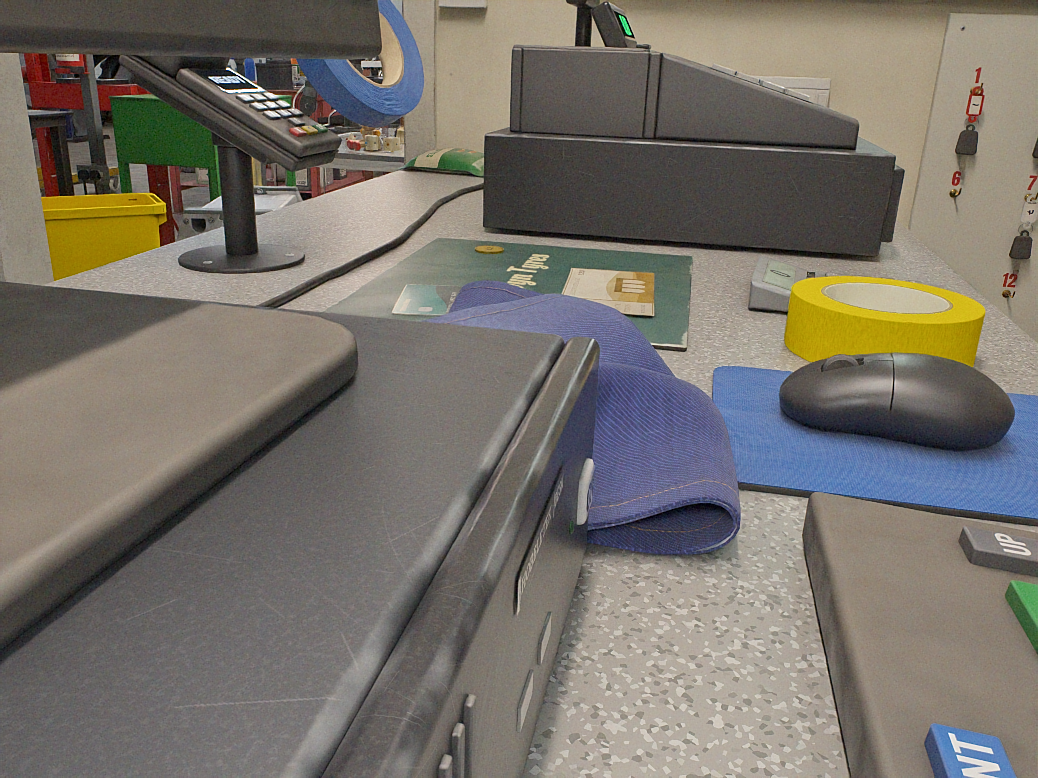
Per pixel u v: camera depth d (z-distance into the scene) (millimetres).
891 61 1434
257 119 700
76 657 134
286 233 909
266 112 709
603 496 356
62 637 138
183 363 225
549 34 1534
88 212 2835
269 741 119
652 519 358
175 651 136
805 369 467
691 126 891
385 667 136
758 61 1477
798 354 576
